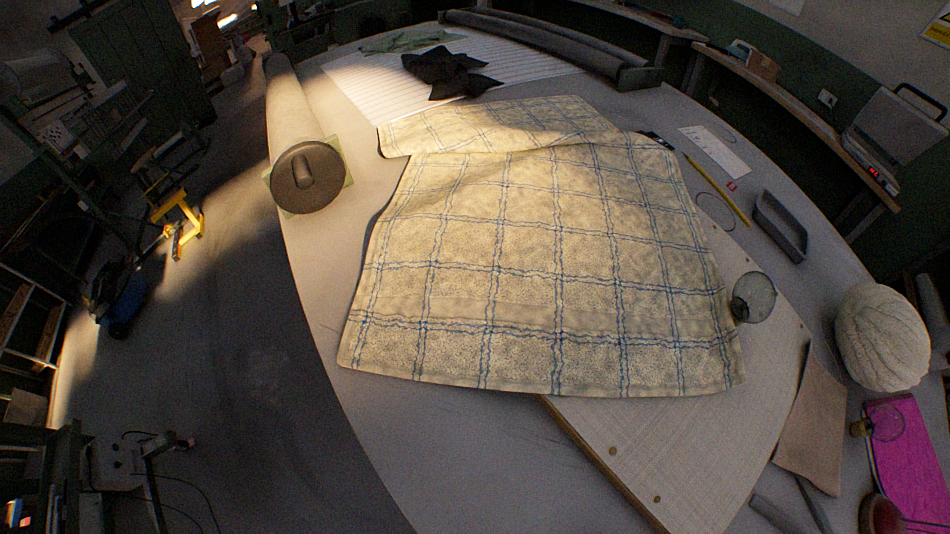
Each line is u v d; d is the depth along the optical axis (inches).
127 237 48.60
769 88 34.42
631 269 10.28
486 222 11.59
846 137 25.63
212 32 138.05
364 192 14.10
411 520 6.91
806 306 9.91
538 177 12.95
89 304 33.34
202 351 42.93
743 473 6.00
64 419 25.00
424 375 9.29
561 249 10.87
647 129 17.52
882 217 27.80
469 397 9.09
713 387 7.75
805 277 10.90
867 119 20.35
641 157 13.76
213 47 149.94
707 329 8.91
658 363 8.30
